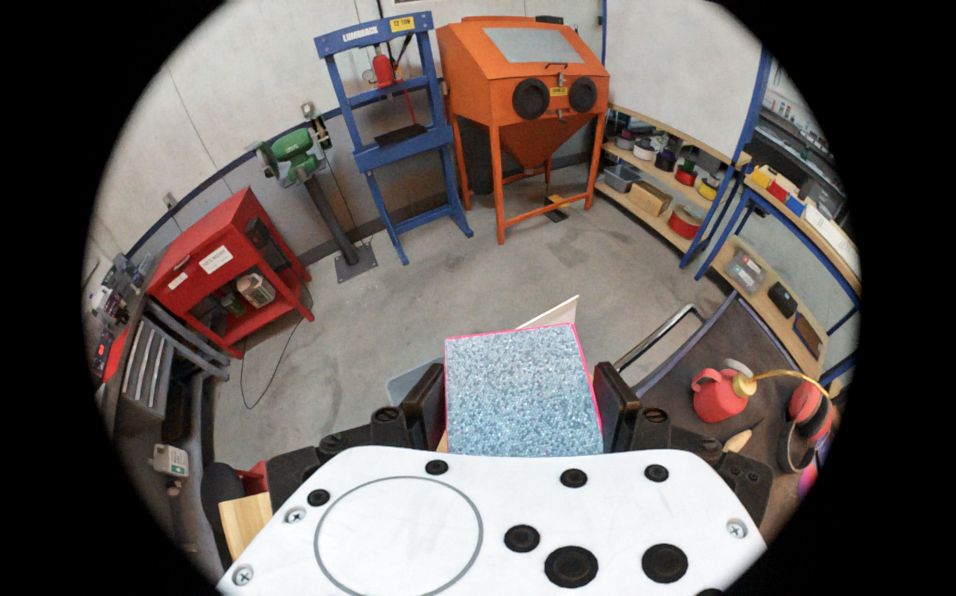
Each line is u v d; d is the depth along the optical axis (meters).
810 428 0.187
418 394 0.096
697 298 1.409
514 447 0.097
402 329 1.541
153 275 0.849
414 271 1.819
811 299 1.161
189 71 0.559
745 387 0.237
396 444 0.070
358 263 1.932
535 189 2.304
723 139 0.855
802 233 0.633
